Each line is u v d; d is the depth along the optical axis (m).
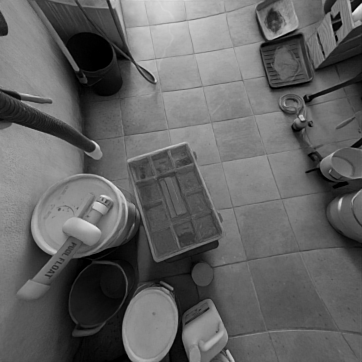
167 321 0.870
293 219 1.260
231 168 1.356
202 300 1.122
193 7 1.762
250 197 1.298
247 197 1.298
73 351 1.026
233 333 1.089
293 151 1.395
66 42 1.468
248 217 1.261
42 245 0.766
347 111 1.482
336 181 1.222
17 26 1.092
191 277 1.159
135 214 1.038
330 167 1.172
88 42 1.410
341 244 1.224
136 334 0.859
